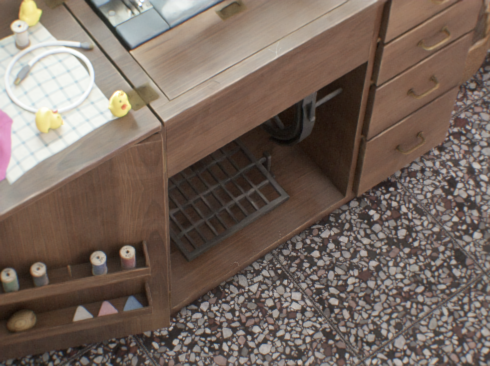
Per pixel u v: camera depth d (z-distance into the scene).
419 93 2.675
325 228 2.888
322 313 2.748
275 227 2.790
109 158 2.056
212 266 2.722
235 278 2.797
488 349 2.706
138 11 2.233
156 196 2.220
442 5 2.464
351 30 2.336
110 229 2.268
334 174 2.842
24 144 2.049
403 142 2.798
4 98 2.108
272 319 2.735
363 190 2.836
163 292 2.495
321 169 2.889
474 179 2.988
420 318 2.748
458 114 3.112
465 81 3.170
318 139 2.828
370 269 2.823
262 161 2.831
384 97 2.577
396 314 2.753
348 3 2.271
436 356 2.692
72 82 2.134
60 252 2.288
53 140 2.056
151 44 2.194
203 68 2.163
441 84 2.717
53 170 2.019
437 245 2.868
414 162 3.014
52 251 2.278
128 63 2.165
